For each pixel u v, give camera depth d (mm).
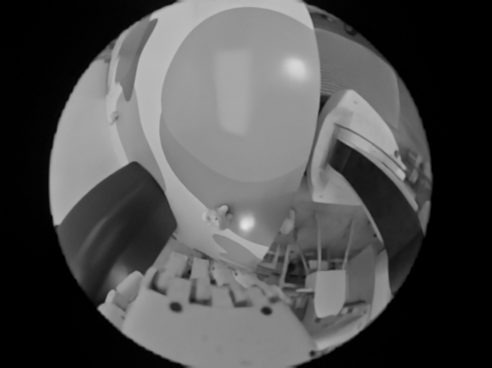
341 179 284
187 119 100
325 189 410
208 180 143
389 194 81
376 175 127
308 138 73
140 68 57
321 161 421
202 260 80
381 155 159
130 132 160
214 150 112
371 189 143
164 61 55
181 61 56
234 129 92
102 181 121
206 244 359
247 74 58
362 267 705
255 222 160
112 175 147
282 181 105
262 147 93
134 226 145
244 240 213
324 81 342
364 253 849
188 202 204
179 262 59
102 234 70
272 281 2591
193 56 52
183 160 139
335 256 1291
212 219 138
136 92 90
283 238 1392
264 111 74
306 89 51
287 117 70
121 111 132
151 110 106
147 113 112
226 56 50
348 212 771
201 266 66
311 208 936
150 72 65
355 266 907
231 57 50
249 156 102
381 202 104
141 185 180
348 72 195
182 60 55
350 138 213
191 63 58
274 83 57
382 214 94
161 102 94
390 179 80
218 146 108
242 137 94
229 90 71
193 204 200
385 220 80
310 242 1254
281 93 61
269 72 53
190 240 445
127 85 81
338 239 1027
